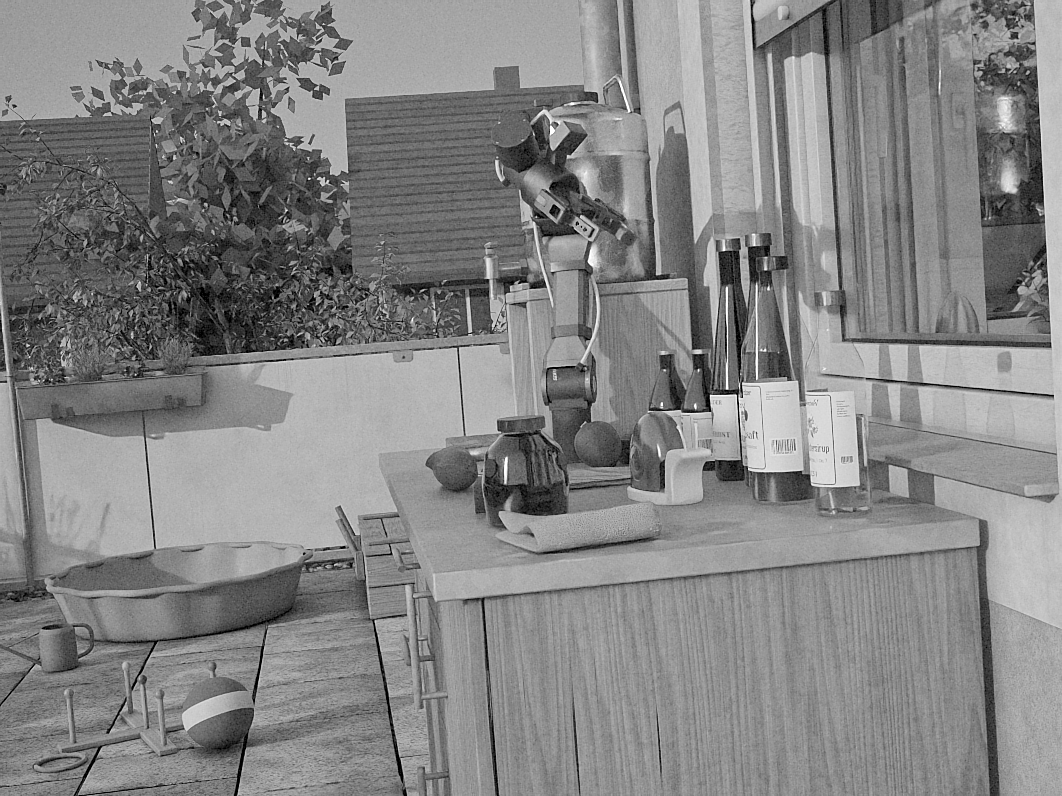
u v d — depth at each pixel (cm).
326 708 408.9
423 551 150.5
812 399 152.3
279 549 592.6
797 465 162.6
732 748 143.6
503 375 657.8
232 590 517.5
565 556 140.7
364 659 465.1
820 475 152.4
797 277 238.4
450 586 137.3
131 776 358.2
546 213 192.4
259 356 640.2
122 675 467.9
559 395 225.4
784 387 161.9
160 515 637.5
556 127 198.5
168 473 637.1
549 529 142.2
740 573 142.8
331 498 648.7
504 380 658.0
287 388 643.2
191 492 639.0
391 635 497.6
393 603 526.5
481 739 139.8
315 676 447.4
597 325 228.5
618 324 238.4
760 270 164.5
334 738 378.3
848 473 151.0
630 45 286.6
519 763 140.3
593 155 238.4
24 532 625.0
